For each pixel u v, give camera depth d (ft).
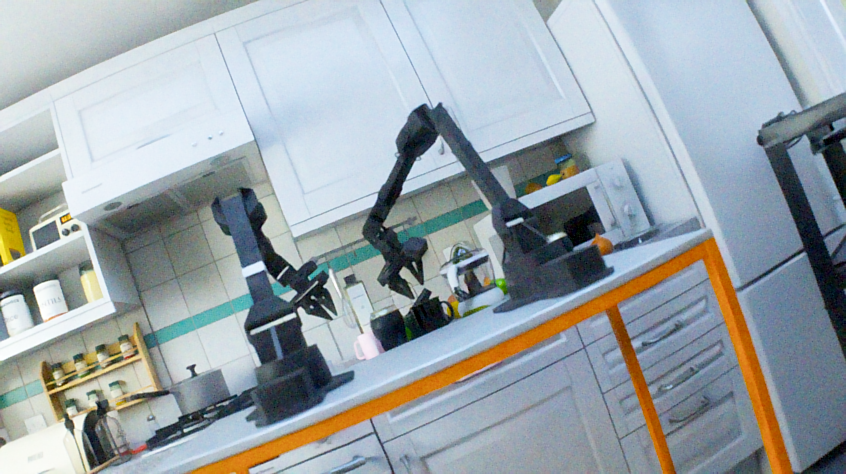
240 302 6.296
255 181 6.298
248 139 5.095
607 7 4.838
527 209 3.417
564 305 2.528
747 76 4.861
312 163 5.520
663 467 3.908
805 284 4.609
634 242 5.211
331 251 6.346
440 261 6.539
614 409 4.550
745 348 2.540
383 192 4.098
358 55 5.715
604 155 6.004
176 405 6.081
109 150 5.394
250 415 3.034
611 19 4.863
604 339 4.625
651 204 5.488
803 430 4.411
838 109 3.134
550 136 5.777
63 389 5.880
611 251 4.882
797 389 4.459
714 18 4.922
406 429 4.398
